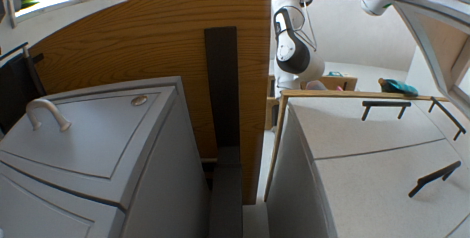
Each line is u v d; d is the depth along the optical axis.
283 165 0.444
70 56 0.305
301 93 0.399
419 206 0.148
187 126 0.281
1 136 0.503
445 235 0.090
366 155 0.245
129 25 0.279
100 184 0.110
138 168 0.132
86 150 0.139
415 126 0.283
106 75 0.344
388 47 1.868
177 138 0.230
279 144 0.494
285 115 0.422
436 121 0.286
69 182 0.108
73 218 0.085
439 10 0.090
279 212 0.466
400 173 0.202
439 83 0.246
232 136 0.405
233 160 0.391
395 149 0.243
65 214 0.085
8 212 0.064
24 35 0.622
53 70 0.322
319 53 2.072
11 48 0.528
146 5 0.258
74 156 0.132
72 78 0.343
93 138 0.153
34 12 0.709
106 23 0.271
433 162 0.197
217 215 0.286
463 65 0.176
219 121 0.379
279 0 0.562
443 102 0.359
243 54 0.321
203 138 0.459
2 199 0.070
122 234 0.095
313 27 1.867
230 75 0.319
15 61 0.251
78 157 0.131
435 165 0.190
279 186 0.484
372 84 1.624
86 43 0.291
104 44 0.298
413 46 1.757
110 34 0.286
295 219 0.317
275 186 0.542
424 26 0.159
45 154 0.132
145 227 0.125
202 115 0.412
